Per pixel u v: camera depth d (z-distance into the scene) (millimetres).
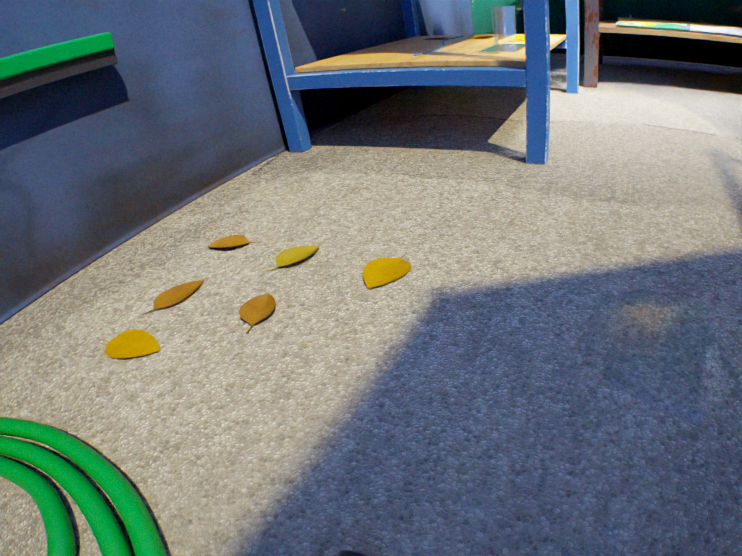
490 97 1121
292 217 616
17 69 389
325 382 356
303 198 667
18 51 410
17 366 404
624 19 1251
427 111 1039
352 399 338
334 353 383
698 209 523
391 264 488
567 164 682
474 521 241
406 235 540
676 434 268
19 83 401
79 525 252
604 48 1569
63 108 484
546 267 454
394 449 295
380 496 264
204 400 350
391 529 243
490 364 352
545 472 263
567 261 459
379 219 583
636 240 478
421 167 724
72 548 228
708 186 577
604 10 1465
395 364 365
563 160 698
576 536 221
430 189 646
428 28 1348
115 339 425
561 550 215
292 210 636
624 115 908
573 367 337
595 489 246
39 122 462
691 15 1332
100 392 366
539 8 530
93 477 274
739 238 457
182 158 671
